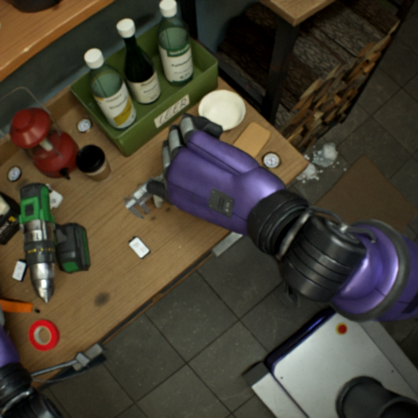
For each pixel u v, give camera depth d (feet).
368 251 1.419
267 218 1.503
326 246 1.320
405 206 5.507
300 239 1.422
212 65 2.836
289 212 1.498
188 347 5.094
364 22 3.766
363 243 1.462
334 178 5.718
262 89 3.644
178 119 2.985
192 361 5.035
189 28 3.122
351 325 4.220
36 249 1.973
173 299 5.297
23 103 2.681
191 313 5.231
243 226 1.691
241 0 3.537
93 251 2.706
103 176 2.720
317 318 4.722
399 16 3.528
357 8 3.735
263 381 4.405
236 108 2.913
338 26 3.522
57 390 4.946
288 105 3.500
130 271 2.655
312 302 5.201
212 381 4.942
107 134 2.746
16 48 1.599
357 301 1.505
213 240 2.697
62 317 2.573
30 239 1.988
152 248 2.697
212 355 5.049
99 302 2.598
